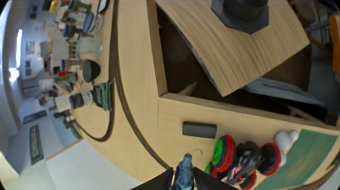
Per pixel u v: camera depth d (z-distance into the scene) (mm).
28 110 782
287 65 722
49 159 388
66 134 815
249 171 174
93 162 627
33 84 1421
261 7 112
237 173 198
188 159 73
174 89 1417
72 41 422
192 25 259
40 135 554
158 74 337
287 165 189
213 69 276
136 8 271
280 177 206
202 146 320
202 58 279
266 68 210
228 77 265
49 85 1940
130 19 292
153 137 389
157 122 361
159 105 338
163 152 395
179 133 339
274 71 839
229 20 208
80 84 546
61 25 1072
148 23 275
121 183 531
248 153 189
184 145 346
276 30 157
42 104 1171
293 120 192
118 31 324
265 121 220
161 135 371
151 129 381
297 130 165
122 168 635
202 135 281
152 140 397
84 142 814
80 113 689
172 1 251
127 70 351
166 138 366
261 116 229
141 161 482
